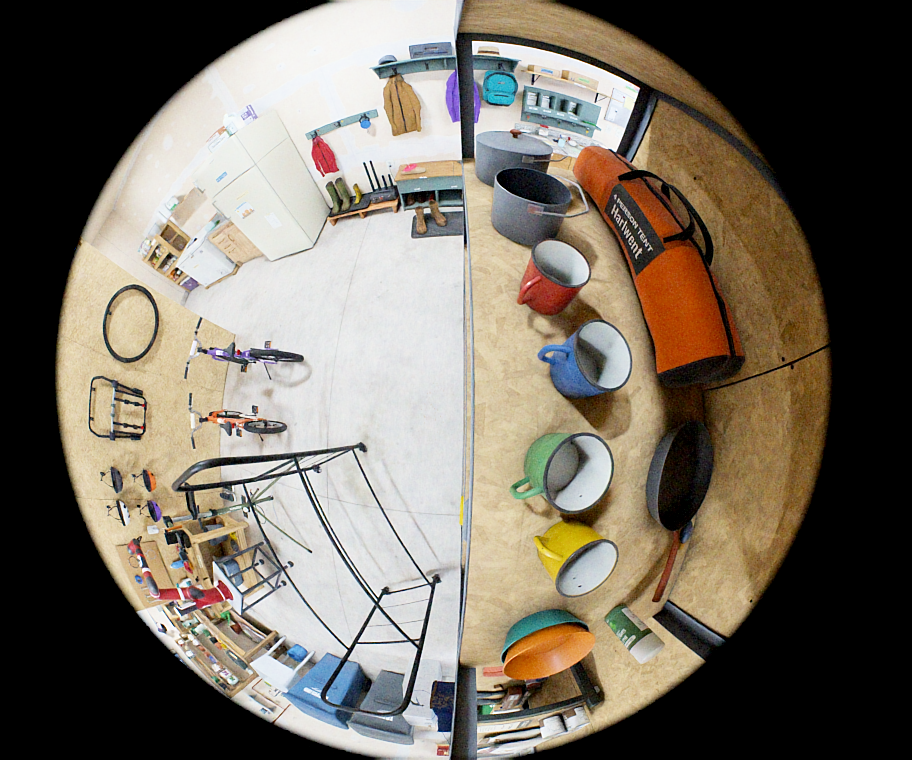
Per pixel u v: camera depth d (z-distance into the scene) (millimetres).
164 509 622
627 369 201
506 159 298
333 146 1358
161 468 756
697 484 192
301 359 1593
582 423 262
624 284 306
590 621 166
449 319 1742
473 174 404
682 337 188
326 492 1489
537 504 243
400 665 919
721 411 188
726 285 152
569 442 255
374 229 2087
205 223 1593
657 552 185
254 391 1752
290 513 1450
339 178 1773
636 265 260
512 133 270
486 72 602
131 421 496
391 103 934
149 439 686
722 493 138
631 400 261
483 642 181
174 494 823
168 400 990
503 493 251
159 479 691
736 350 122
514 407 276
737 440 135
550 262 287
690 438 226
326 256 2058
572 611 182
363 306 1839
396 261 1932
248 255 2123
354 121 1103
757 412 96
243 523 1372
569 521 223
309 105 748
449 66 580
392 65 527
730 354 125
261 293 2060
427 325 1744
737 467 120
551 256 275
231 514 1445
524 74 570
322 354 1765
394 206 2030
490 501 250
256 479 847
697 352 163
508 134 289
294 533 1401
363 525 1411
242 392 1765
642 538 202
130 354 515
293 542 1377
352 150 1472
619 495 230
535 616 181
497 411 276
